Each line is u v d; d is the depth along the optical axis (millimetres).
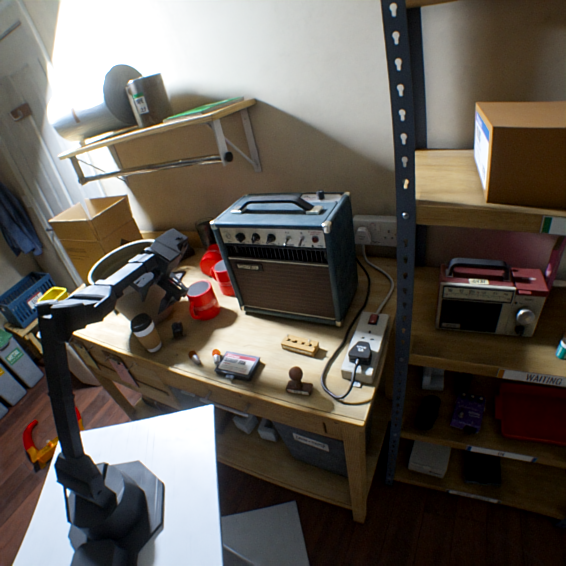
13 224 1921
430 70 697
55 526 537
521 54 591
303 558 1094
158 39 912
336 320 832
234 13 784
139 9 866
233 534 1212
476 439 892
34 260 2409
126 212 1138
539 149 420
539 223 460
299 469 1234
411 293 653
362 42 720
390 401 1401
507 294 664
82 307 461
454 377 1092
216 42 858
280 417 816
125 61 1005
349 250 833
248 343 873
